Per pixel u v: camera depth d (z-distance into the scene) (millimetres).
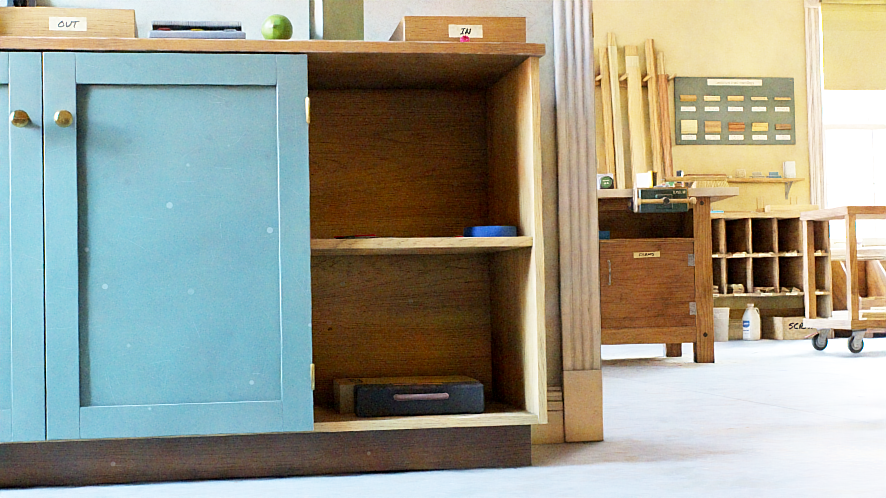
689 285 6852
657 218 7261
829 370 5999
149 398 2653
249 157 2704
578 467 2805
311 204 3181
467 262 3238
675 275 6851
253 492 2534
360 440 2791
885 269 10339
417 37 2830
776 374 5789
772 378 5530
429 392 2828
